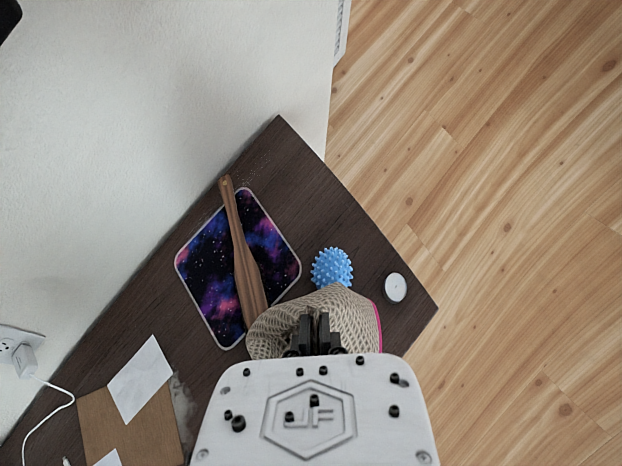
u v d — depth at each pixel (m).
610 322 0.805
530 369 0.835
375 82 1.125
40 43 0.264
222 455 0.117
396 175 1.049
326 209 0.546
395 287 0.480
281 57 0.514
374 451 0.098
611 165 0.868
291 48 0.515
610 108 0.895
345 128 1.128
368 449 0.100
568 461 0.778
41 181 0.362
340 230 0.534
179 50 0.379
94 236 0.491
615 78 0.907
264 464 0.107
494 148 0.965
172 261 0.608
